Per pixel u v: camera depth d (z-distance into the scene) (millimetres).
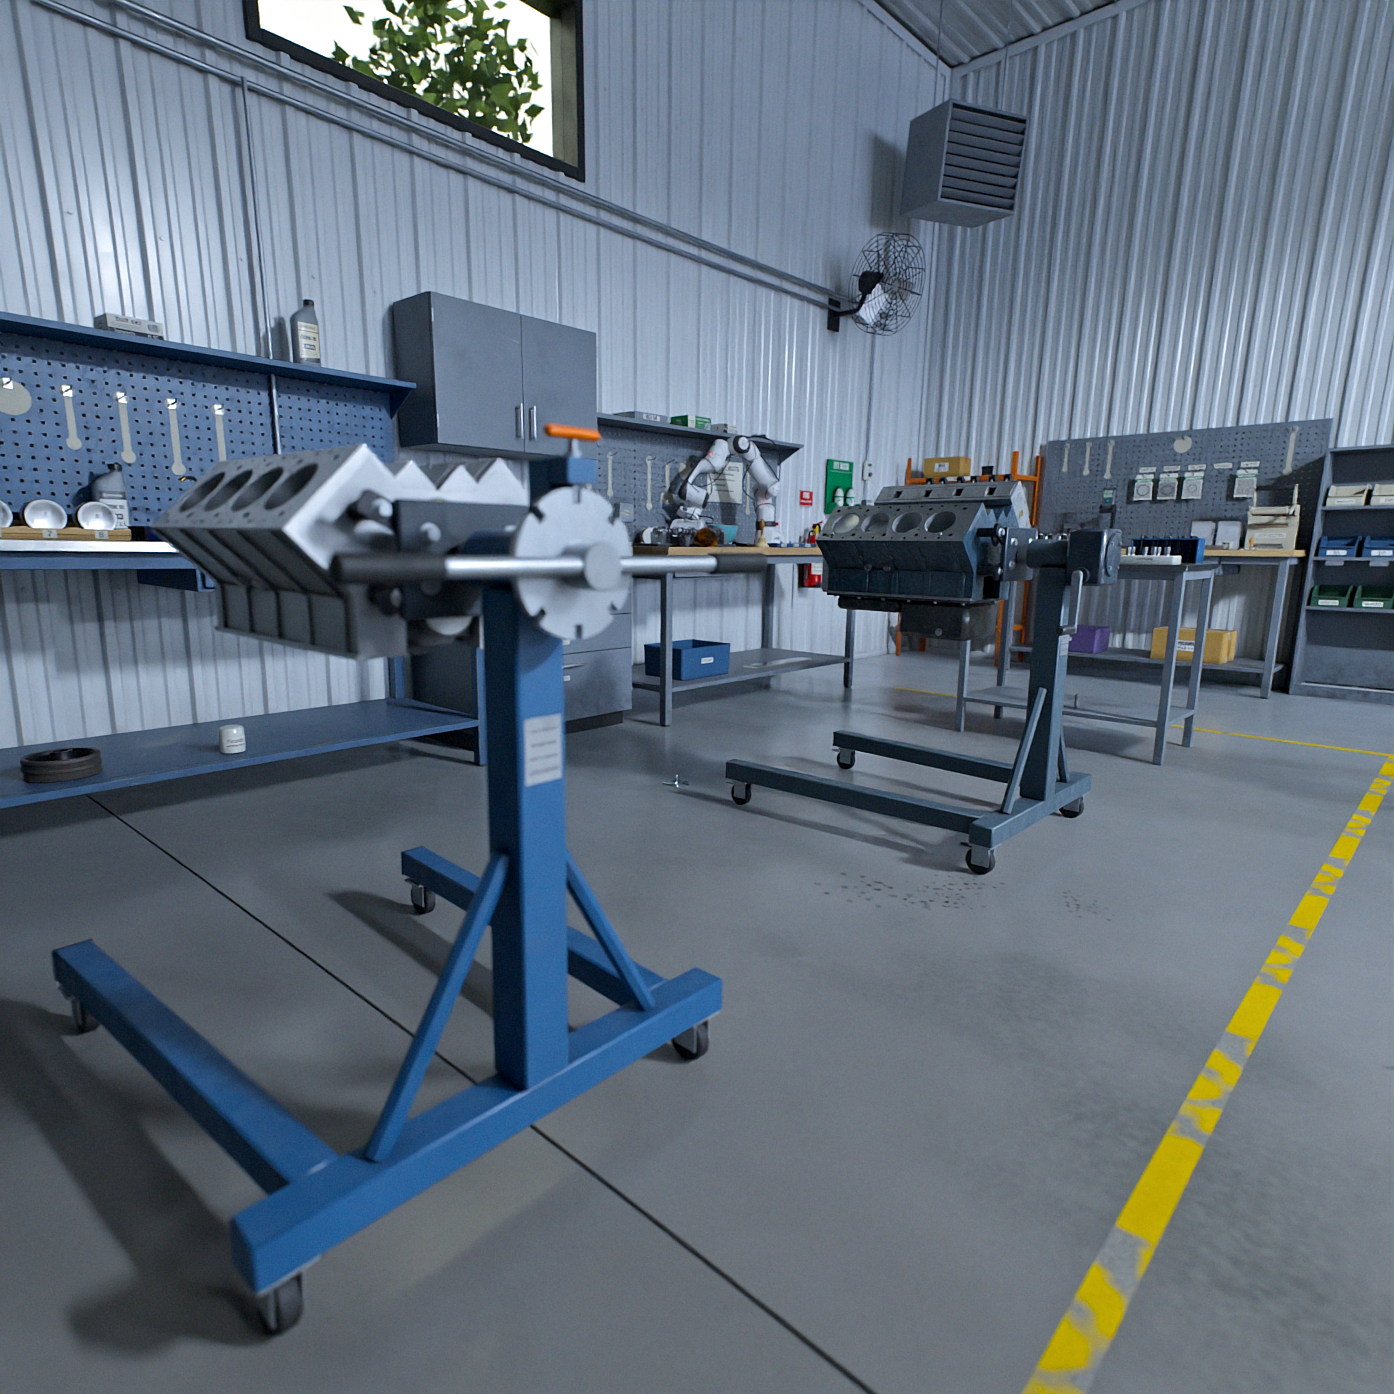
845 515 2867
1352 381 5358
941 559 2621
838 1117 1414
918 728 4366
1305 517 5556
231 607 1485
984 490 2799
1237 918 2202
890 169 6378
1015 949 2005
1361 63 5206
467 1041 1611
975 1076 1530
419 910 2140
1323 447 5457
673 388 5052
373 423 3704
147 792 3138
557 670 1158
